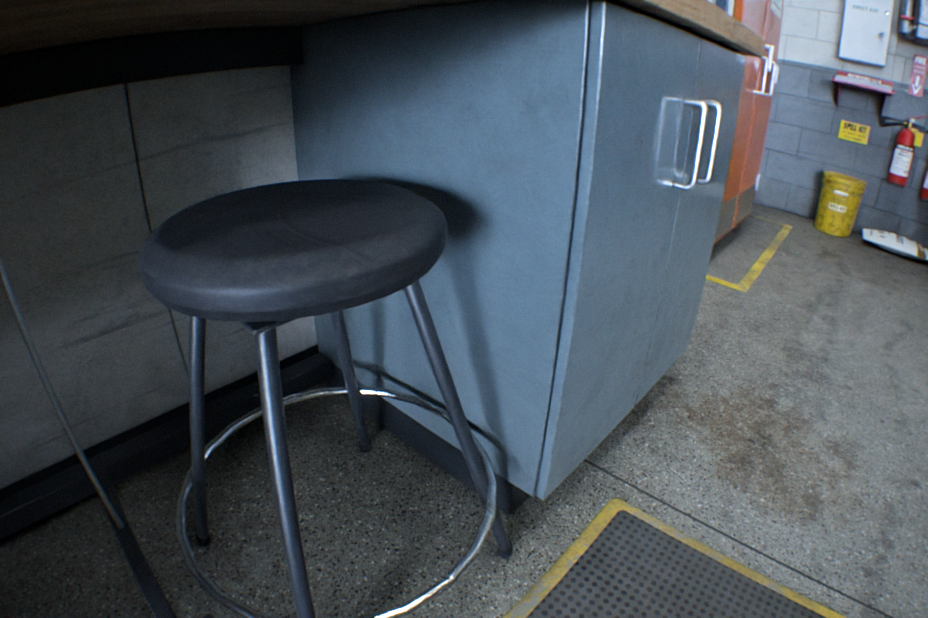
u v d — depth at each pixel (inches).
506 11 21.34
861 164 102.42
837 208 101.52
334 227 18.37
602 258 25.53
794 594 27.48
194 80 31.61
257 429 43.39
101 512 32.82
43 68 21.12
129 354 34.86
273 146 38.56
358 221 19.03
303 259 15.91
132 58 24.88
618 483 38.47
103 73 23.92
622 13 19.32
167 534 32.03
